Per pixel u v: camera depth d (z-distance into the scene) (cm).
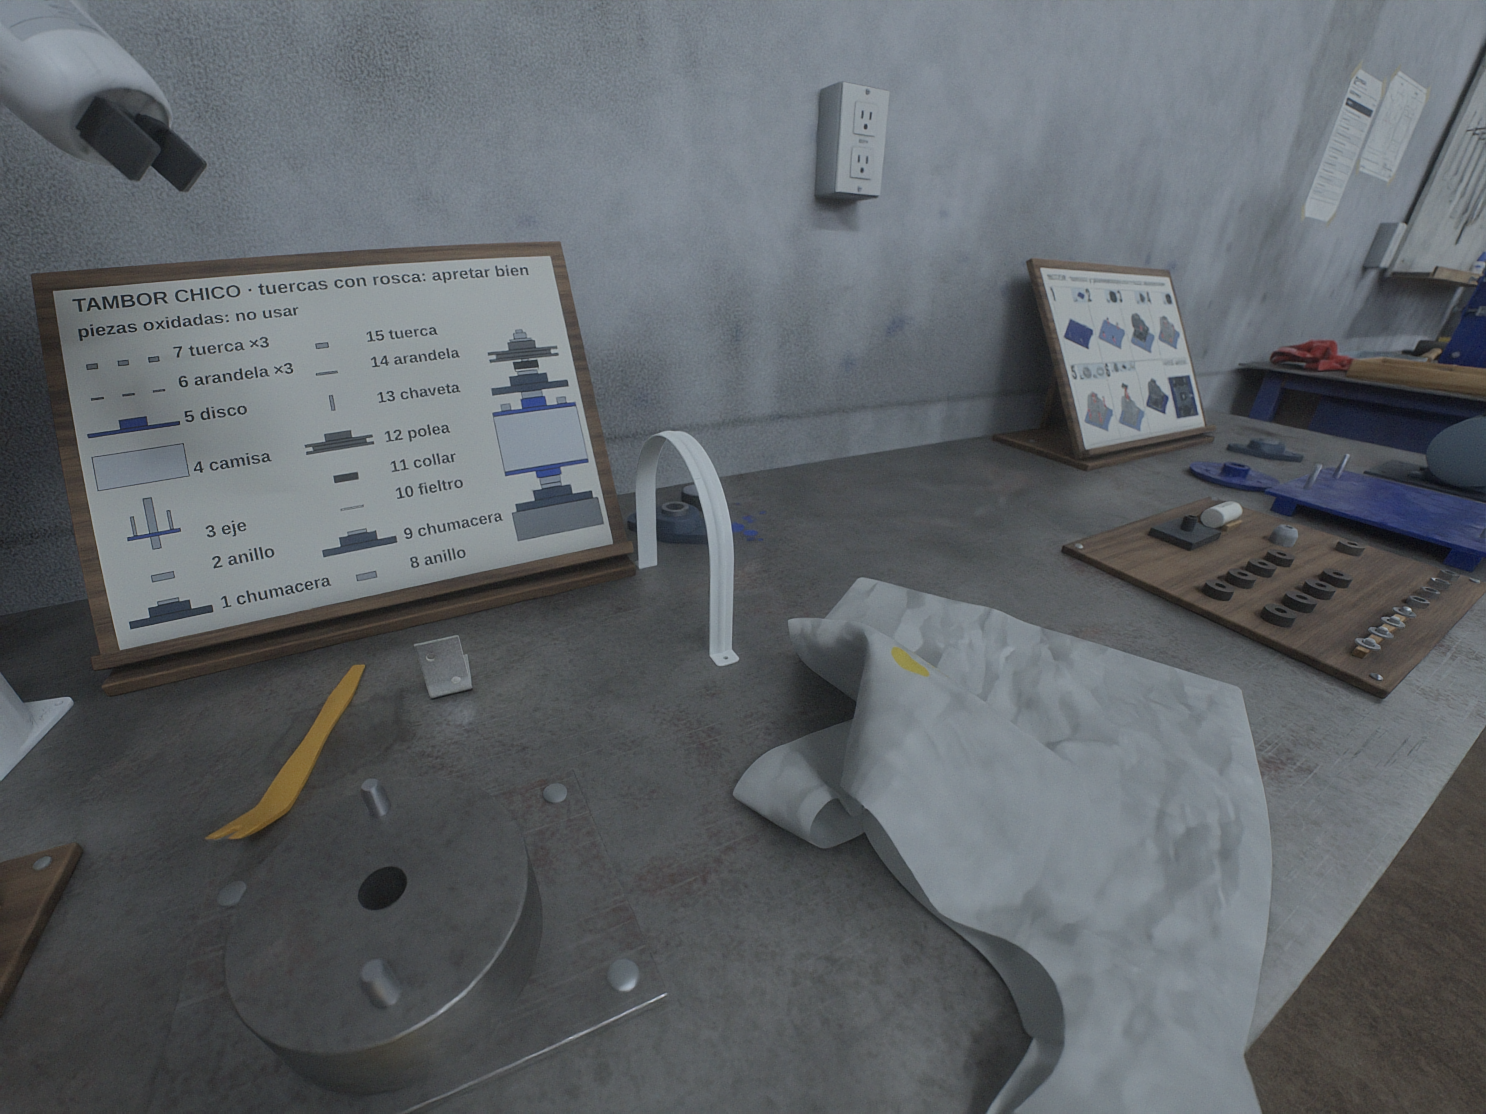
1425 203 139.3
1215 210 102.3
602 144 55.4
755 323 71.9
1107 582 52.6
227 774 33.0
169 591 41.3
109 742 35.1
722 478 79.4
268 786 32.3
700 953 24.2
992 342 91.1
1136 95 81.2
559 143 53.8
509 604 50.9
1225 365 130.1
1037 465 84.9
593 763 34.5
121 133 20.7
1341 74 101.7
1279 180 107.7
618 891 26.2
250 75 41.7
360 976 17.6
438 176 50.8
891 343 82.3
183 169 24.4
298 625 43.6
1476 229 167.0
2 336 41.8
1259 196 106.9
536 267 53.9
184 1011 20.7
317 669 42.6
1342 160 115.3
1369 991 80.2
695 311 67.9
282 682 41.1
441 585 47.9
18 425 44.7
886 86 64.6
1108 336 88.1
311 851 23.4
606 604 50.8
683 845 29.3
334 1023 17.5
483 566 50.5
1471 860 98.2
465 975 19.1
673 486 76.8
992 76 69.6
